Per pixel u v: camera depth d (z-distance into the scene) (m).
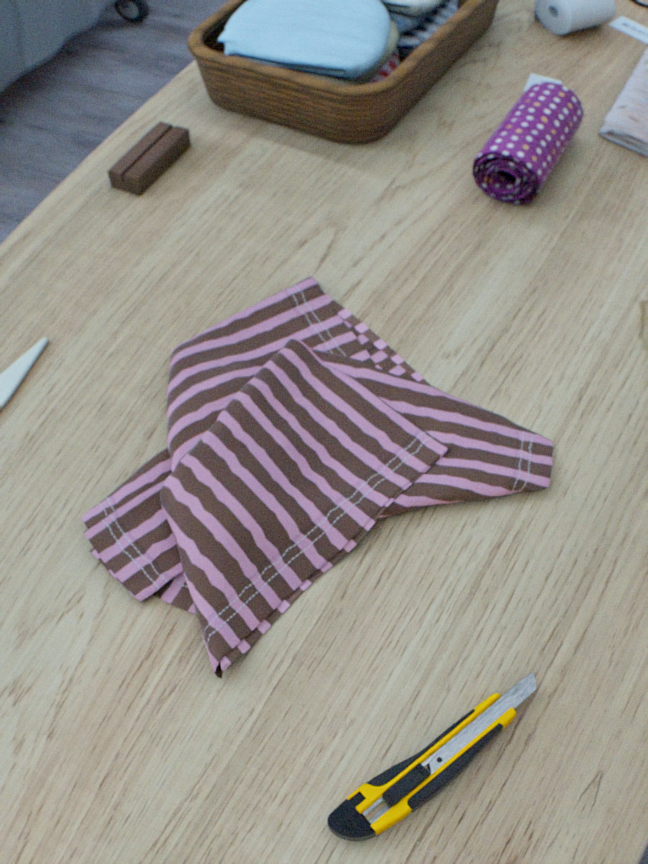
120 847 0.580
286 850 0.580
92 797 0.589
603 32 0.816
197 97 0.776
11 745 0.599
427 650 0.615
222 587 0.606
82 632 0.620
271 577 0.620
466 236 0.718
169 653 0.616
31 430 0.666
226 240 0.717
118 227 0.724
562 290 0.702
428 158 0.746
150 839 0.582
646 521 0.642
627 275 0.708
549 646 0.616
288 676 0.611
